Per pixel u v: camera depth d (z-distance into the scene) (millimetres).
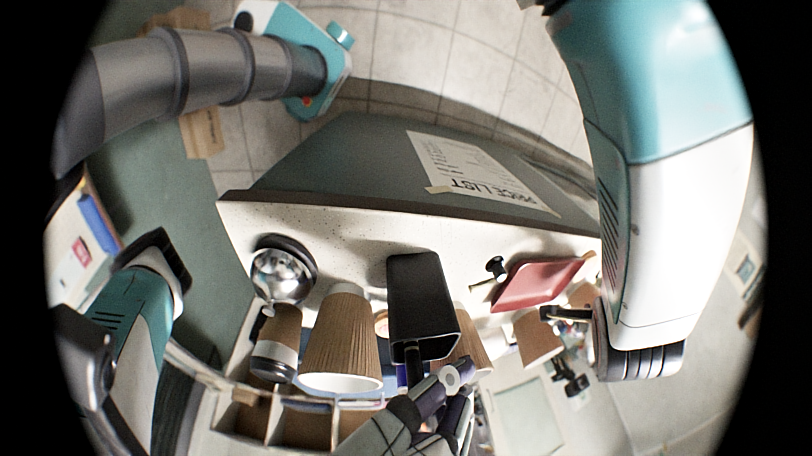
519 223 224
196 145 629
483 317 358
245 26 382
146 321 53
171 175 556
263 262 155
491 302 302
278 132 849
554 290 327
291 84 383
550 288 330
